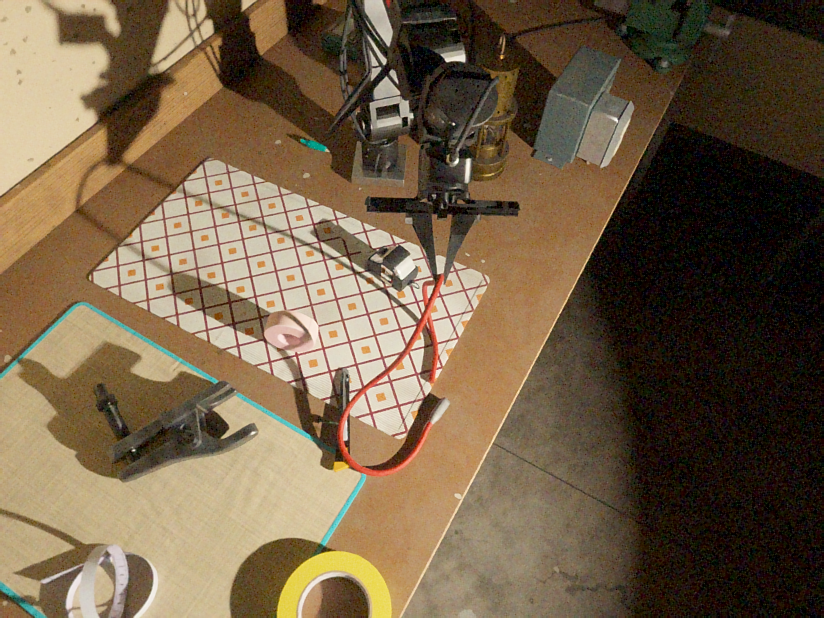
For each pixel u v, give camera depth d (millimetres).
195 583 680
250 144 1069
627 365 1881
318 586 686
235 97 1136
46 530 705
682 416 1795
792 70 1452
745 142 1654
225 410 794
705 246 2155
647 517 1630
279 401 807
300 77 1175
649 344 1926
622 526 1615
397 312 887
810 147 1571
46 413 782
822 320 2000
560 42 1269
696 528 1619
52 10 815
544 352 1896
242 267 921
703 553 1584
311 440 776
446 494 748
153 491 734
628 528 1613
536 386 1831
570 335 1933
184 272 912
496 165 1013
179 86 1050
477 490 1654
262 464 757
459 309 894
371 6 818
